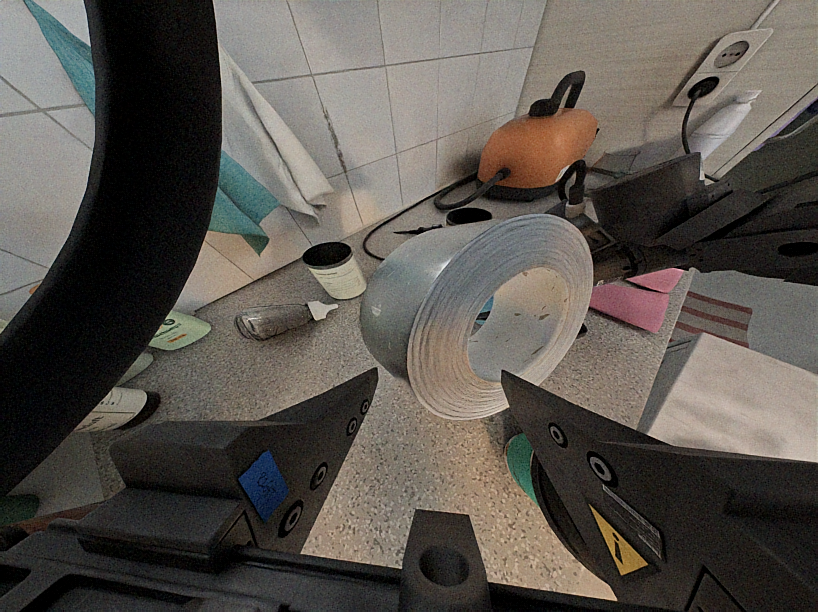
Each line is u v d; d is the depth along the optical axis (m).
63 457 0.298
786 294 1.273
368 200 0.520
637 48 0.502
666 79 0.511
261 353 0.330
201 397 0.291
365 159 0.450
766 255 0.140
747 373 0.329
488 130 0.671
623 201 0.177
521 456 0.170
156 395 0.299
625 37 0.500
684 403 0.310
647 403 0.340
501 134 0.492
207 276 0.381
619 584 0.051
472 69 0.496
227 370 0.315
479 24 0.441
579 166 0.124
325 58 0.313
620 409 0.242
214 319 0.386
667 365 0.381
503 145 0.492
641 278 0.353
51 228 0.243
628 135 0.610
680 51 0.476
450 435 0.239
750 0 0.401
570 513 0.065
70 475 0.283
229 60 0.237
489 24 0.456
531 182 0.519
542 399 0.077
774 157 1.411
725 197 0.153
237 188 0.279
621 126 0.605
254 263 0.424
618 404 0.245
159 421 0.275
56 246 0.252
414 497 0.207
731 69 0.439
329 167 0.410
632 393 0.252
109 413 0.241
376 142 0.444
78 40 0.173
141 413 0.283
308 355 0.321
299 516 0.062
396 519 0.198
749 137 0.506
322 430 0.071
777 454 0.266
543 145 0.459
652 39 0.484
